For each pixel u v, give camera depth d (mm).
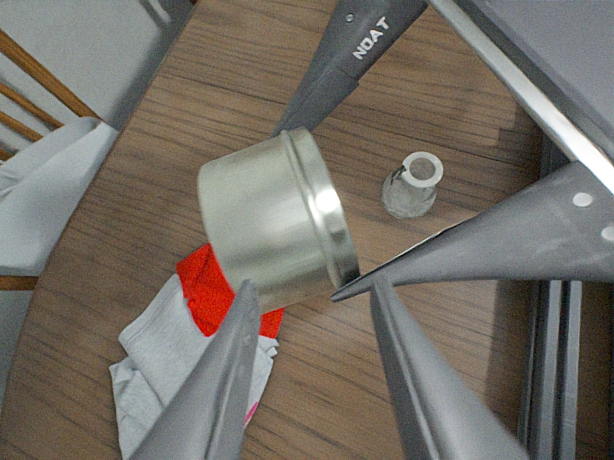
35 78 555
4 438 339
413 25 438
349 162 388
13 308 814
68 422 336
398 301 88
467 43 115
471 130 383
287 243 124
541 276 91
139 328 347
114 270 381
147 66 965
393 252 350
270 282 131
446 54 418
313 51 444
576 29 79
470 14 112
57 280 385
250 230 123
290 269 129
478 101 393
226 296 351
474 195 359
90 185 426
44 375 353
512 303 322
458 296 330
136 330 345
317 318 339
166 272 373
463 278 106
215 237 124
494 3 92
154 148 426
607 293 315
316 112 167
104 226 400
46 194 490
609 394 291
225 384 70
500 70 105
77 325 366
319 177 123
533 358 292
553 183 89
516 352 309
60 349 360
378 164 383
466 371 309
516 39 89
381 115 402
